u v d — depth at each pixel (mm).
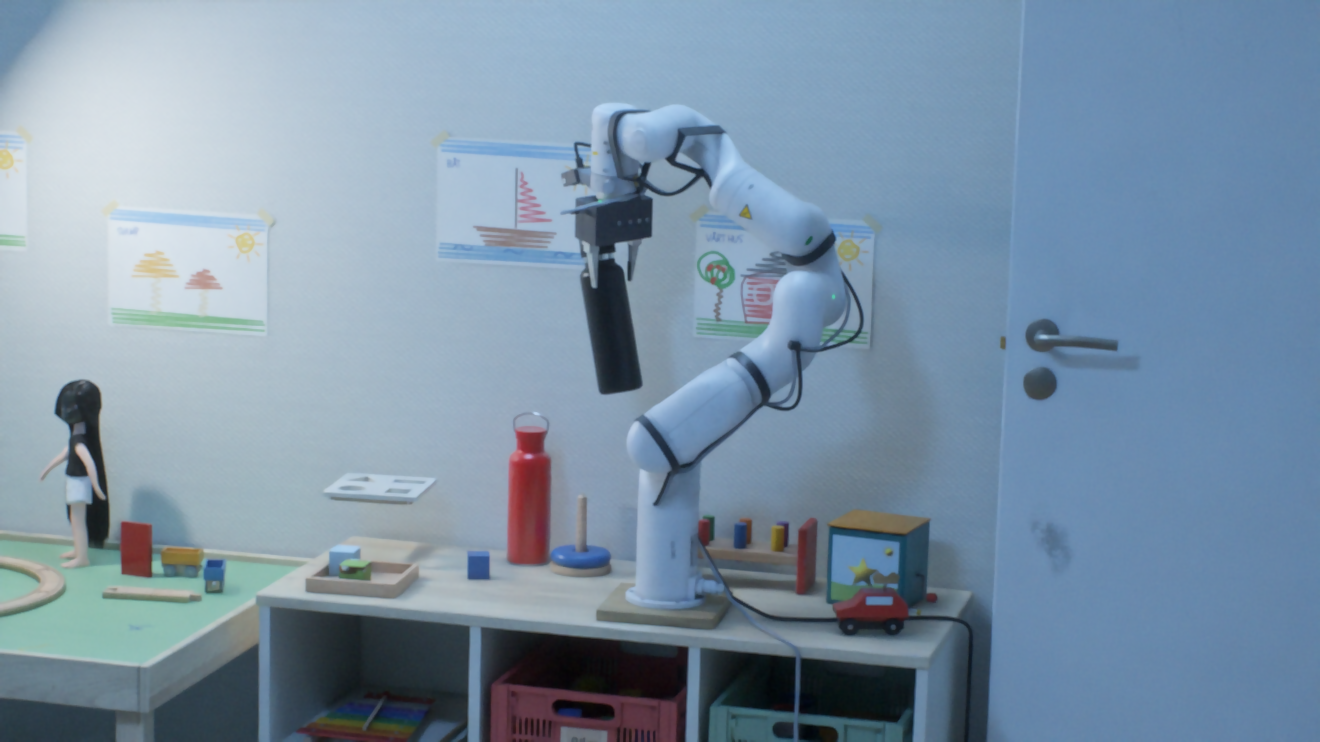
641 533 4513
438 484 4970
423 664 5008
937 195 4671
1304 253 4345
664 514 4484
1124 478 4460
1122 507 4468
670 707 4470
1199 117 4345
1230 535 4439
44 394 5132
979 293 4680
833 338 4432
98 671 4355
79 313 5089
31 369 5130
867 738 4407
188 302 5031
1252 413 4401
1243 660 4466
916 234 4690
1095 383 4446
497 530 4957
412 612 4538
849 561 4605
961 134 4645
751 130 4731
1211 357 4400
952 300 4693
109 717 5204
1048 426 4472
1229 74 4325
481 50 4825
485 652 4555
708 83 4736
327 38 4889
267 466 5046
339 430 5000
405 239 4913
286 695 4707
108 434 5113
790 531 4825
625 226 4588
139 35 4975
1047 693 4543
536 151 4828
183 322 5040
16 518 5186
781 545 4699
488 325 4901
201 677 4531
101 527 5008
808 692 4840
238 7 4921
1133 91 4360
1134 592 4486
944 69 4635
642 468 4416
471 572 4723
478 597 4611
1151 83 4352
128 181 5024
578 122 4803
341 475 5013
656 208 4793
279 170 4950
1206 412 4416
